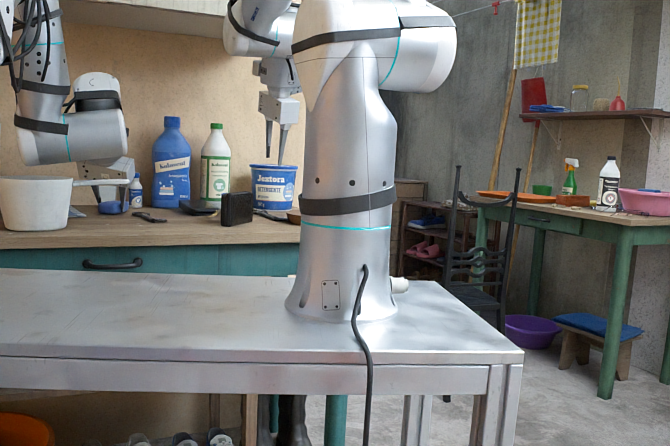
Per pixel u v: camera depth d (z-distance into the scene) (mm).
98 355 603
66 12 1412
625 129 2707
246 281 925
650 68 2574
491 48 3565
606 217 2219
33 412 1645
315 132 731
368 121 710
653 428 2023
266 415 1662
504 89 3469
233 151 1784
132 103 1638
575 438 1938
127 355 606
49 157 1116
